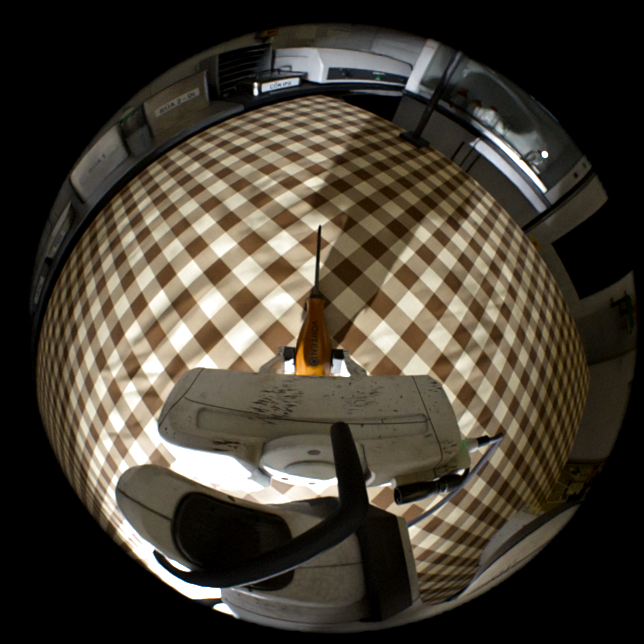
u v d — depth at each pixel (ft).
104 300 0.588
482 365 0.772
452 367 0.747
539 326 0.904
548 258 2.107
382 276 0.786
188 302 0.659
